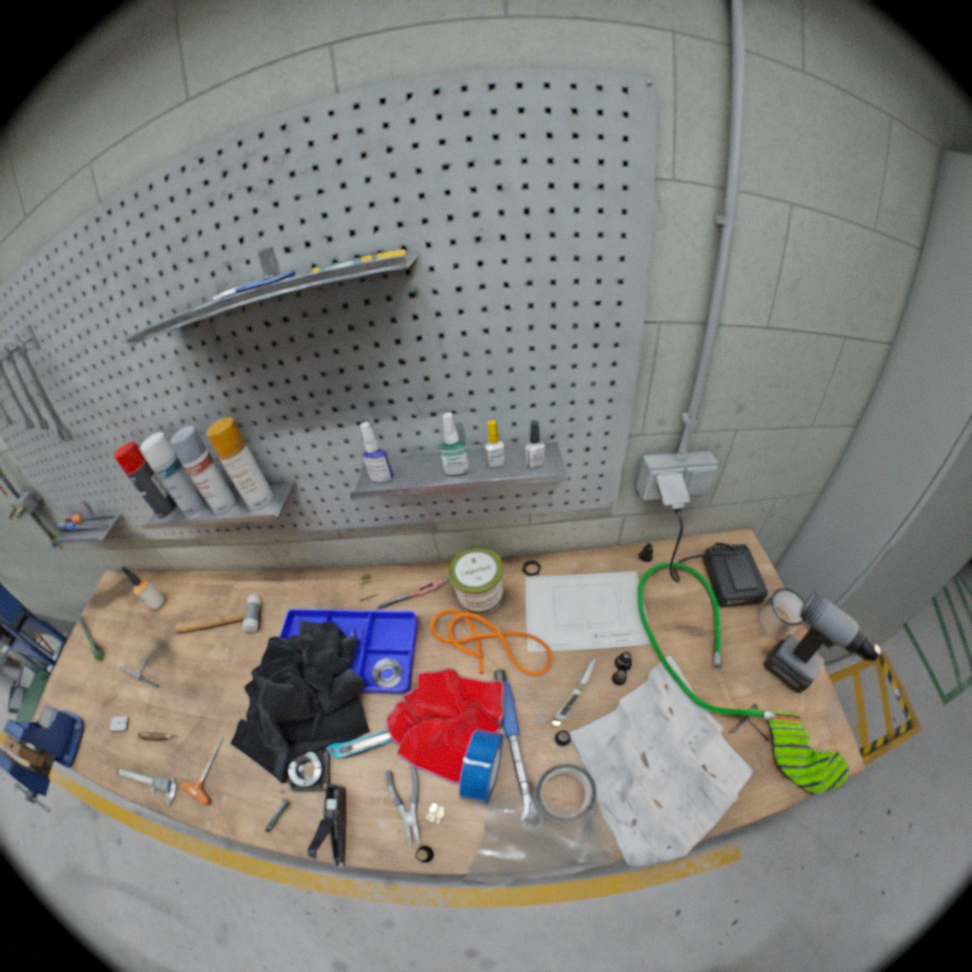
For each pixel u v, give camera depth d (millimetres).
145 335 427
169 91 271
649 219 485
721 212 481
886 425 680
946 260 393
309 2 236
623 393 699
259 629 894
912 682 1184
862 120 310
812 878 738
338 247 494
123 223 382
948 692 1057
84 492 769
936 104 218
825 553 945
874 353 637
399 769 645
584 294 571
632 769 589
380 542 980
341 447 748
